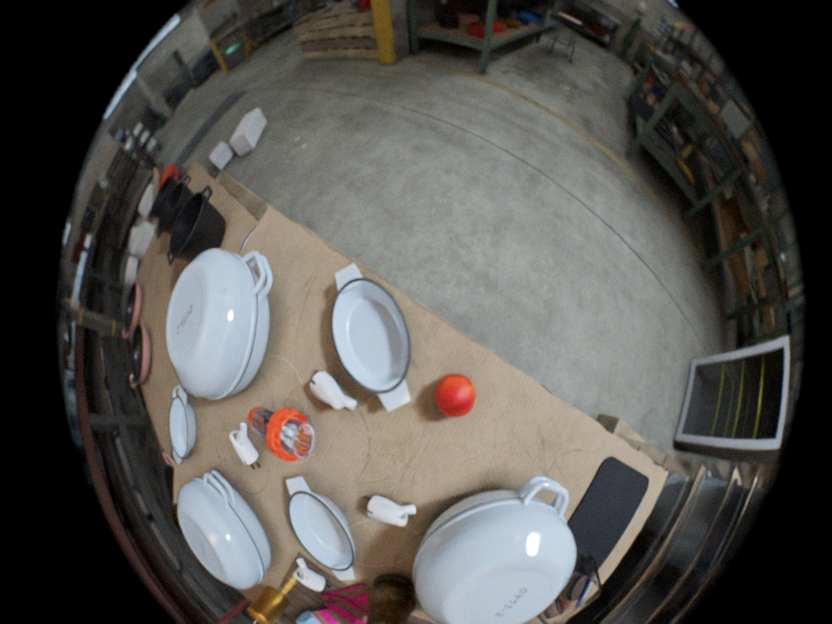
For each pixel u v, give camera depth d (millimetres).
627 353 847
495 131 1077
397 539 294
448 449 325
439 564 185
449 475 317
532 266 922
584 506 291
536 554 168
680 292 901
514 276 914
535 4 1529
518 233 950
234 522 211
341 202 990
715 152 1365
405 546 291
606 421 730
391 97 1154
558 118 1130
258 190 1037
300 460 319
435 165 1022
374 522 301
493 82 1199
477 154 1038
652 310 882
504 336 871
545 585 153
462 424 332
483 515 222
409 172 1015
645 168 1088
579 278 913
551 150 1058
